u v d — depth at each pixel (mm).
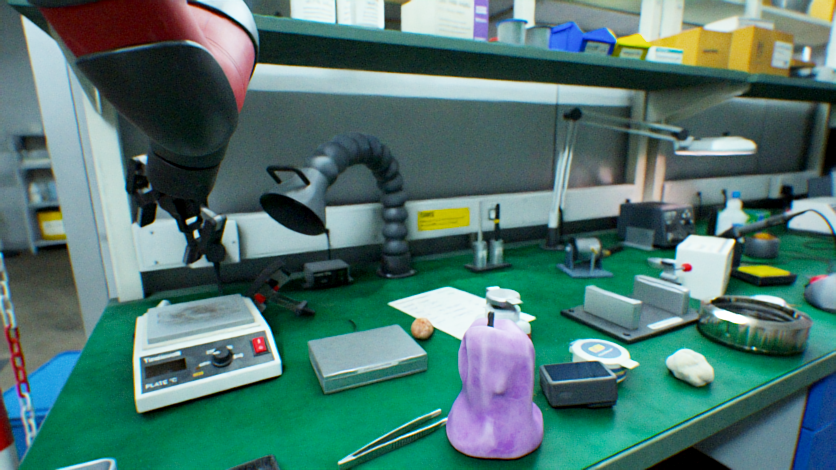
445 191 1150
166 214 866
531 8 1230
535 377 524
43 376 1394
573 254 940
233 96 332
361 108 1003
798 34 2210
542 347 601
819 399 698
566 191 1248
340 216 949
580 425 433
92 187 802
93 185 802
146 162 493
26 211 4283
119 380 528
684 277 789
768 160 1850
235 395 493
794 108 1863
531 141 1248
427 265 1020
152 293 851
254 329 551
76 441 418
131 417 455
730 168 1733
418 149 1090
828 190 1666
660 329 636
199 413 460
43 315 2751
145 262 797
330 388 493
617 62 902
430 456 392
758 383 505
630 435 417
